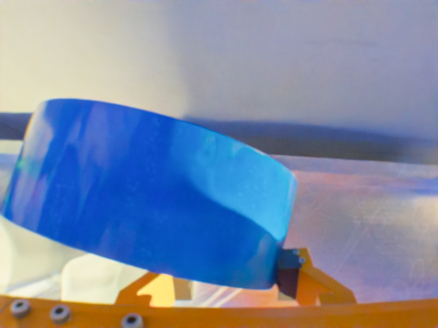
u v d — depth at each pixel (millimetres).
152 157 108
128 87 393
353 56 289
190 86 381
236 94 394
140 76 363
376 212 507
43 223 105
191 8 243
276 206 132
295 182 149
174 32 276
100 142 109
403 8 217
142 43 296
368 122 445
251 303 490
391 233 499
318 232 506
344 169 444
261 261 126
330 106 405
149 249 103
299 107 417
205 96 406
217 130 535
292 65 317
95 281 508
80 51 313
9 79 381
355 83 339
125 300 120
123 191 105
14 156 489
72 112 115
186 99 420
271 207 129
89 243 101
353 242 500
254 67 327
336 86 351
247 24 259
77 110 114
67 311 100
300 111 430
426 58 275
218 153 114
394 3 214
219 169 114
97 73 360
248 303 490
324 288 125
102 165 107
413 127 445
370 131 479
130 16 256
